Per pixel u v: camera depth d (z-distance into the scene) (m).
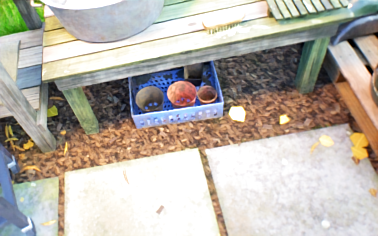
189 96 1.751
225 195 1.454
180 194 1.490
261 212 1.391
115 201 1.522
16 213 1.347
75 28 1.363
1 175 1.465
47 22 1.560
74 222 1.500
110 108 1.818
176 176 1.539
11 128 1.856
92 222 1.486
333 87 1.661
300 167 1.467
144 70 1.397
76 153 1.699
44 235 1.490
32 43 1.830
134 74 1.409
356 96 1.596
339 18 1.280
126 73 1.400
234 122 1.645
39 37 1.848
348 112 1.573
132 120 1.752
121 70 1.383
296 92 1.676
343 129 1.529
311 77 1.580
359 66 1.563
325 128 1.546
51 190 1.605
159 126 1.704
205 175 1.522
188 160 1.573
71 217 1.515
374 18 1.600
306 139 1.533
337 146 1.490
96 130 1.727
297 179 1.440
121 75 1.406
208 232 1.382
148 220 1.450
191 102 1.628
